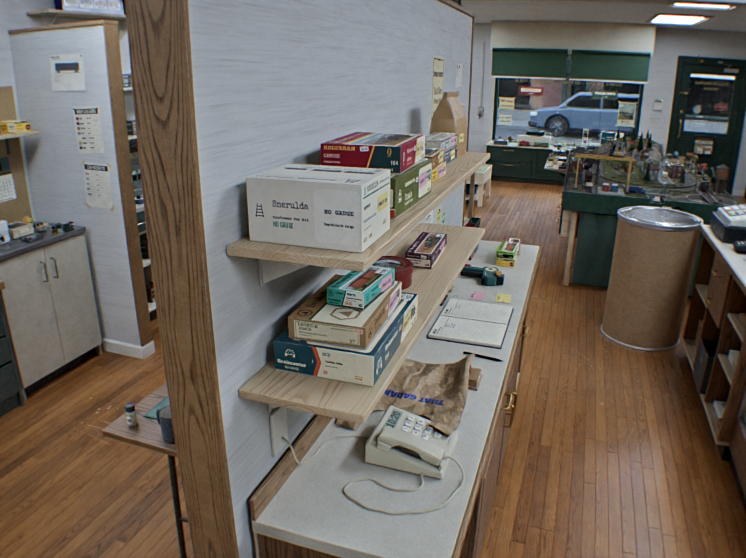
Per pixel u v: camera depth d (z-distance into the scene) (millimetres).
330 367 1194
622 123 9687
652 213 4013
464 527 1234
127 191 3528
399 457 1400
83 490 2609
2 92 3409
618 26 8611
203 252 988
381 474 1407
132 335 3839
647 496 2582
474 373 1813
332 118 1454
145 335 3851
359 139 1337
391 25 1794
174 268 1017
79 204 3638
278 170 1112
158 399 1977
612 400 3385
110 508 2505
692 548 2260
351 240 1015
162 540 2338
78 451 2888
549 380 3621
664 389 3490
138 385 3535
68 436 3007
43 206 3757
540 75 9224
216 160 1004
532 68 9231
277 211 1044
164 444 1735
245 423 1214
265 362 1269
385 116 1844
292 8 1187
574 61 8981
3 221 3222
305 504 1304
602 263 4991
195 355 1066
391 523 1248
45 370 3437
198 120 941
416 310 1478
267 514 1271
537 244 6449
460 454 1481
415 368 1897
